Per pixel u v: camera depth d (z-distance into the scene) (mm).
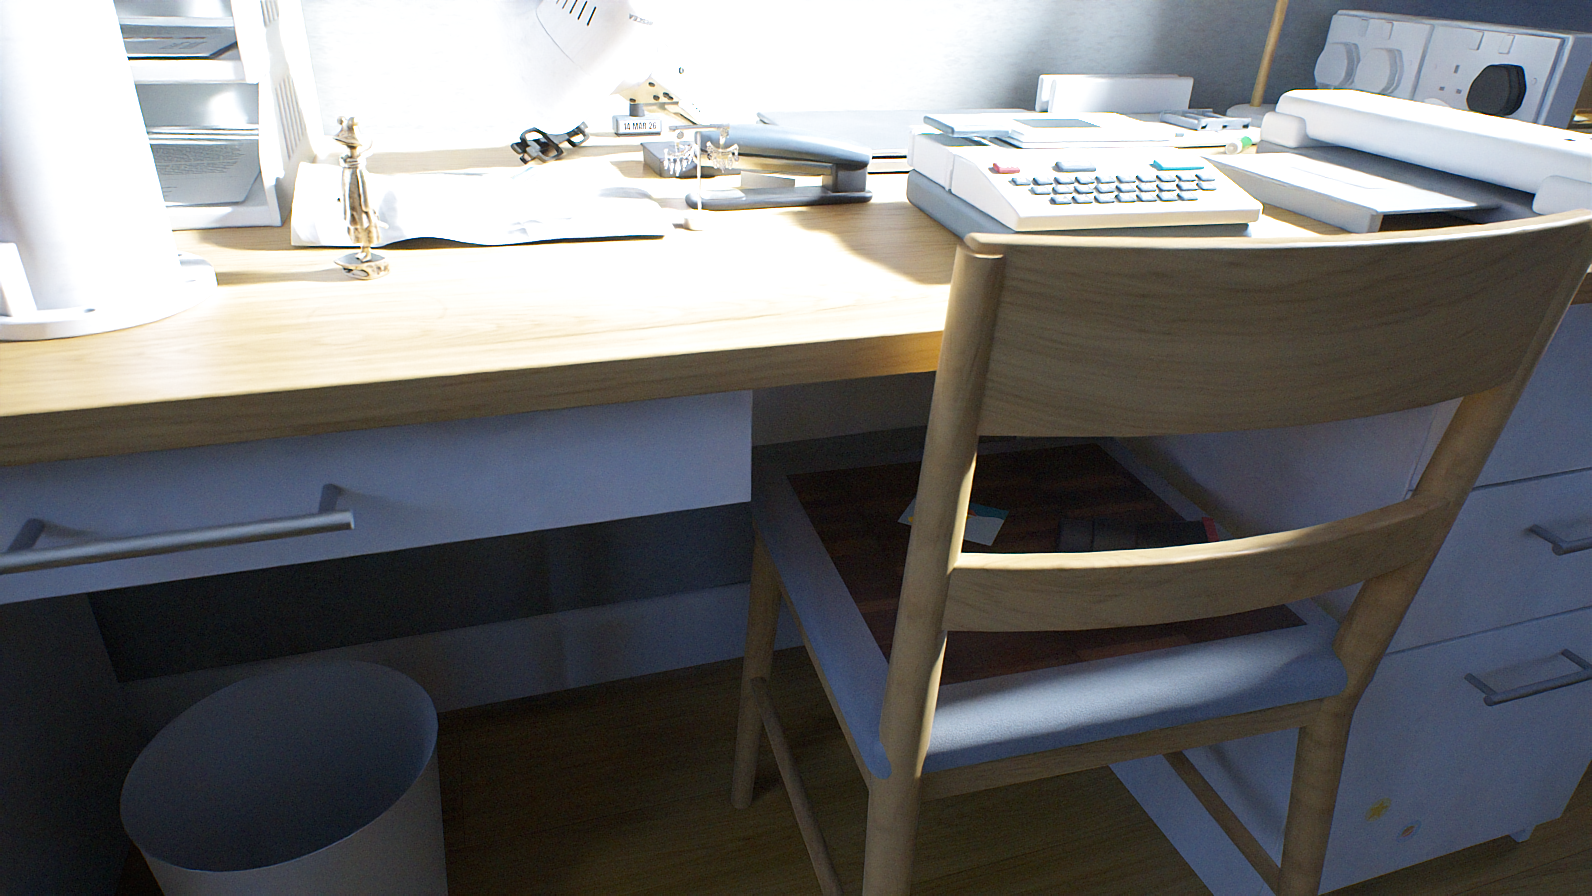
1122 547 801
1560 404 791
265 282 569
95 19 468
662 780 1219
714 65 1066
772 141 737
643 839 1138
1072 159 673
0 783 848
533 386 479
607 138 992
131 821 807
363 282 574
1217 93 1280
